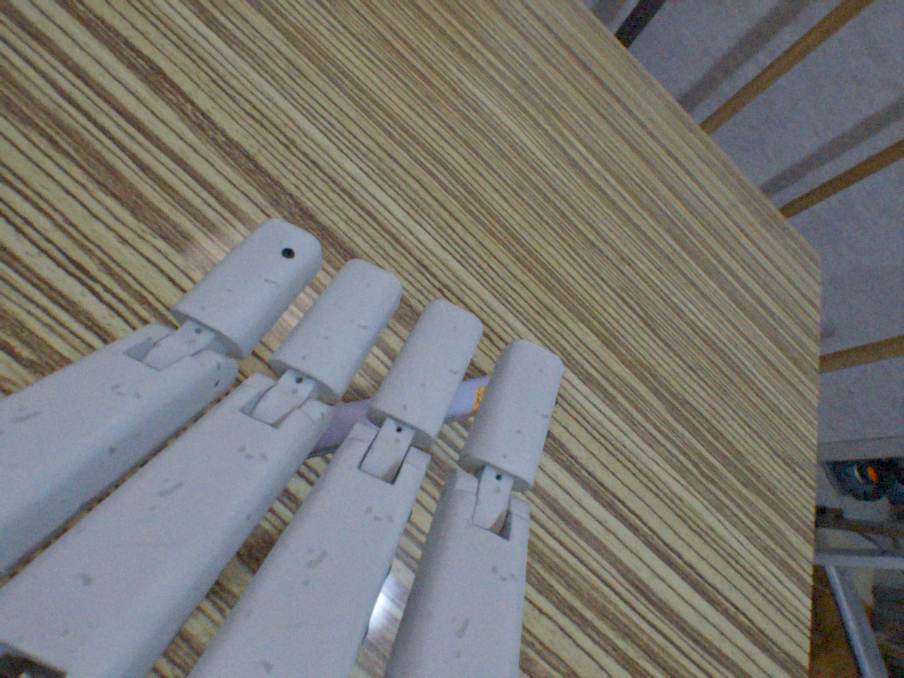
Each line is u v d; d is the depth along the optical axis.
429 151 0.287
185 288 0.182
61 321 0.157
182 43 0.230
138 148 0.196
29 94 0.183
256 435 0.055
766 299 0.436
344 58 0.285
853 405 0.996
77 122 0.188
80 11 0.209
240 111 0.230
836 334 0.907
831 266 0.822
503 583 0.052
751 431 0.332
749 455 0.319
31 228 0.164
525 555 0.058
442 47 0.343
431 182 0.276
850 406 1.003
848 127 0.670
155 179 0.194
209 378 0.062
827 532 1.538
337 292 0.074
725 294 0.399
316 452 0.150
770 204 0.552
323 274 0.215
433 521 0.064
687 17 0.693
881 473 1.620
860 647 0.953
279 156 0.230
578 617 0.205
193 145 0.209
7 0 0.194
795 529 0.310
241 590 0.151
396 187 0.260
